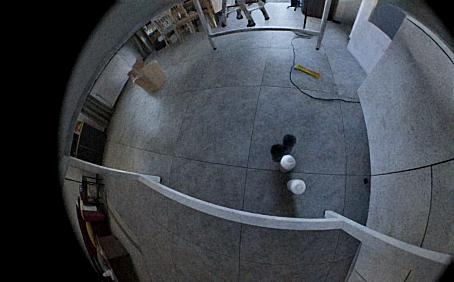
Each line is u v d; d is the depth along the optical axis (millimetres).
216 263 520
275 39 1047
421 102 186
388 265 174
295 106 779
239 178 673
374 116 511
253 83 850
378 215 384
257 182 664
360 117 745
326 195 625
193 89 884
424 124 188
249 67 908
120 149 795
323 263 500
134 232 526
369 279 214
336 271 465
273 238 574
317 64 899
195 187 664
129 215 577
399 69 257
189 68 994
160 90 952
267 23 1234
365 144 690
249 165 690
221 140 738
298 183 476
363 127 723
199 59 1027
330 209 601
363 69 882
